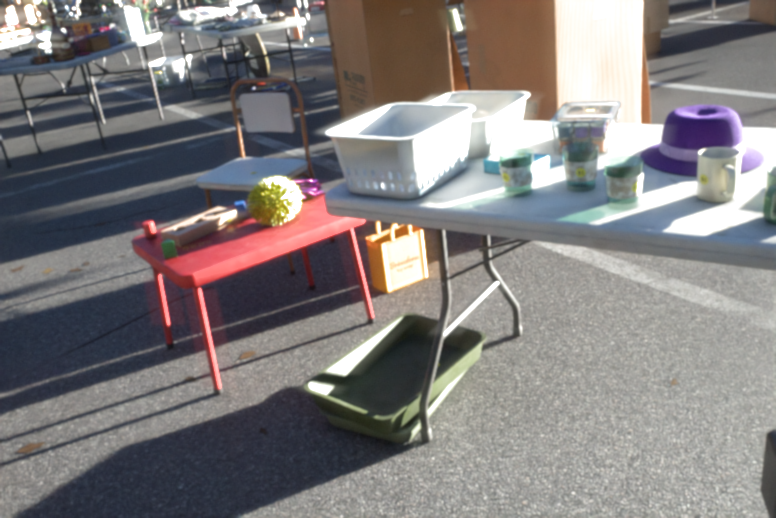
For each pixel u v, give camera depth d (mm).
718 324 2443
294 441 2149
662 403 2099
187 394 2452
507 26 3277
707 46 6817
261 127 3368
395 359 2372
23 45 16898
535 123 2219
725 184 1463
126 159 5569
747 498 1734
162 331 2894
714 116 1655
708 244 1340
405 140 1629
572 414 2104
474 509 1812
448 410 2194
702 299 2606
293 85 3187
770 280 2670
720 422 1994
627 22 3241
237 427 2247
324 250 3448
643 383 2197
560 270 2954
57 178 5302
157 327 2931
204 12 7376
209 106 7125
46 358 2807
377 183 1749
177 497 1987
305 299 2998
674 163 1693
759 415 2000
